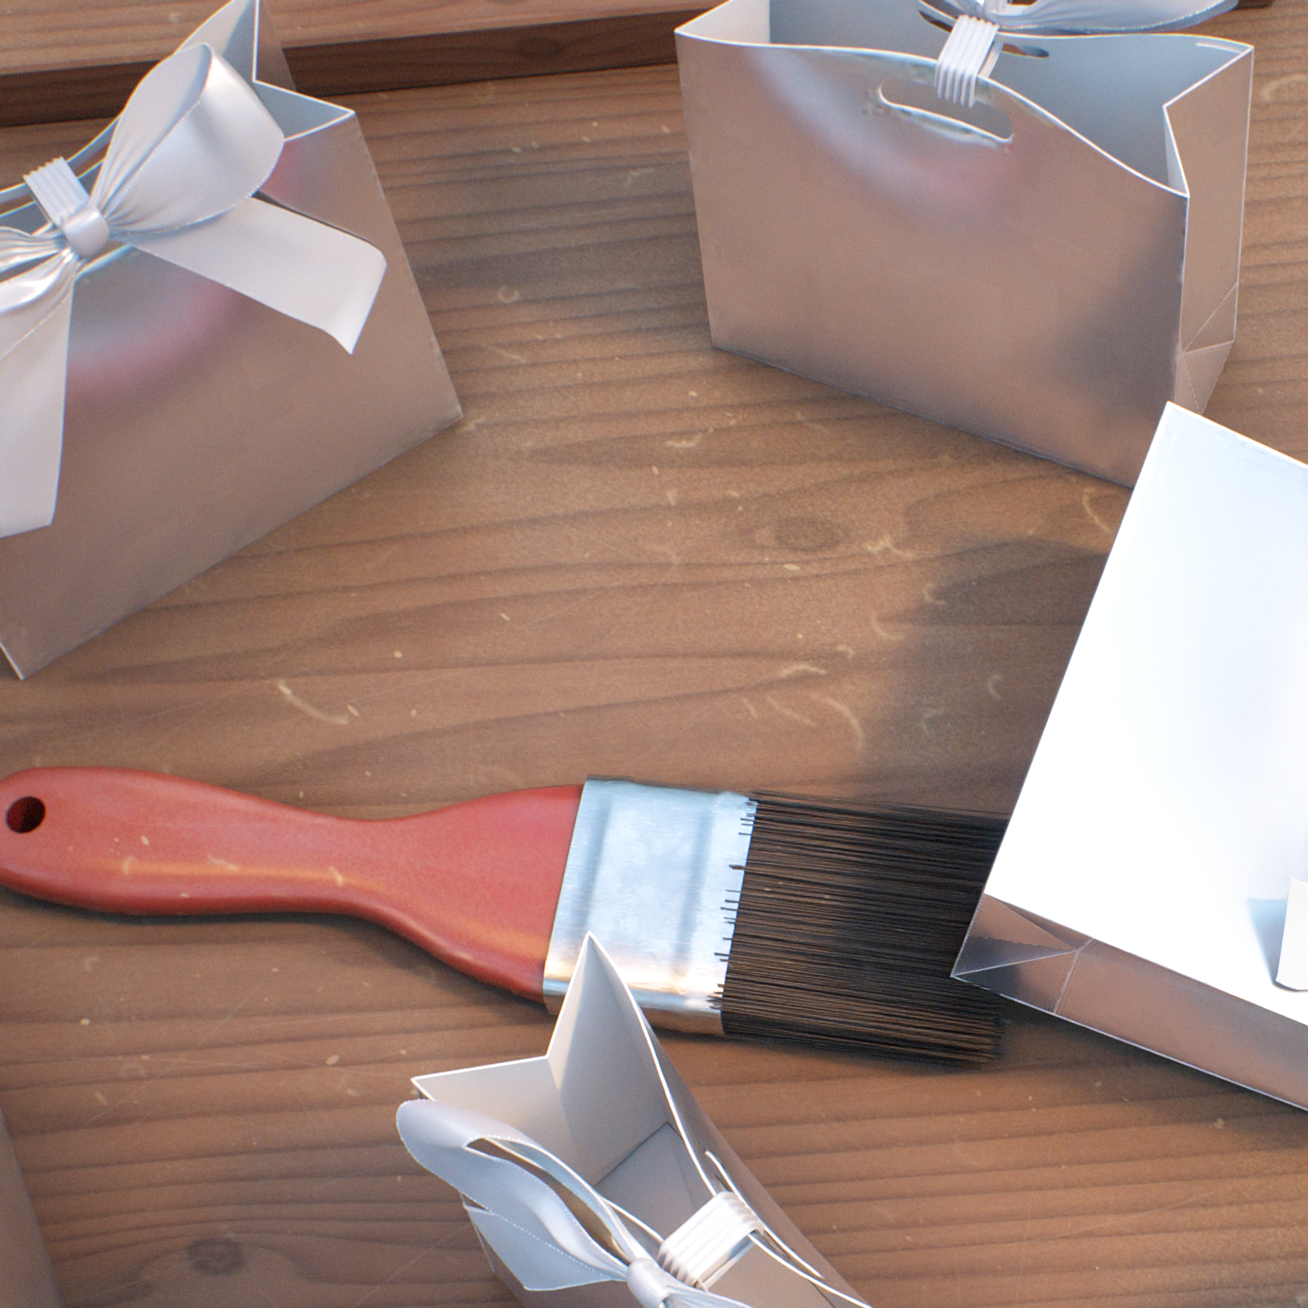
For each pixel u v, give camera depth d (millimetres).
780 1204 564
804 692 612
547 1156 456
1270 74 681
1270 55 683
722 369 645
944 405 633
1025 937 546
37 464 565
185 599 620
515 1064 471
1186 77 571
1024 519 630
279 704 610
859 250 599
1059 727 541
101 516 590
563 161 669
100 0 664
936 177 576
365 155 560
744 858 577
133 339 565
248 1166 567
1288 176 669
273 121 540
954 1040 566
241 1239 561
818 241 601
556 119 674
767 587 622
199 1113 571
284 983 583
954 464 635
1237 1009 555
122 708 609
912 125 569
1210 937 533
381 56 666
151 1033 578
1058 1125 572
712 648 616
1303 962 532
